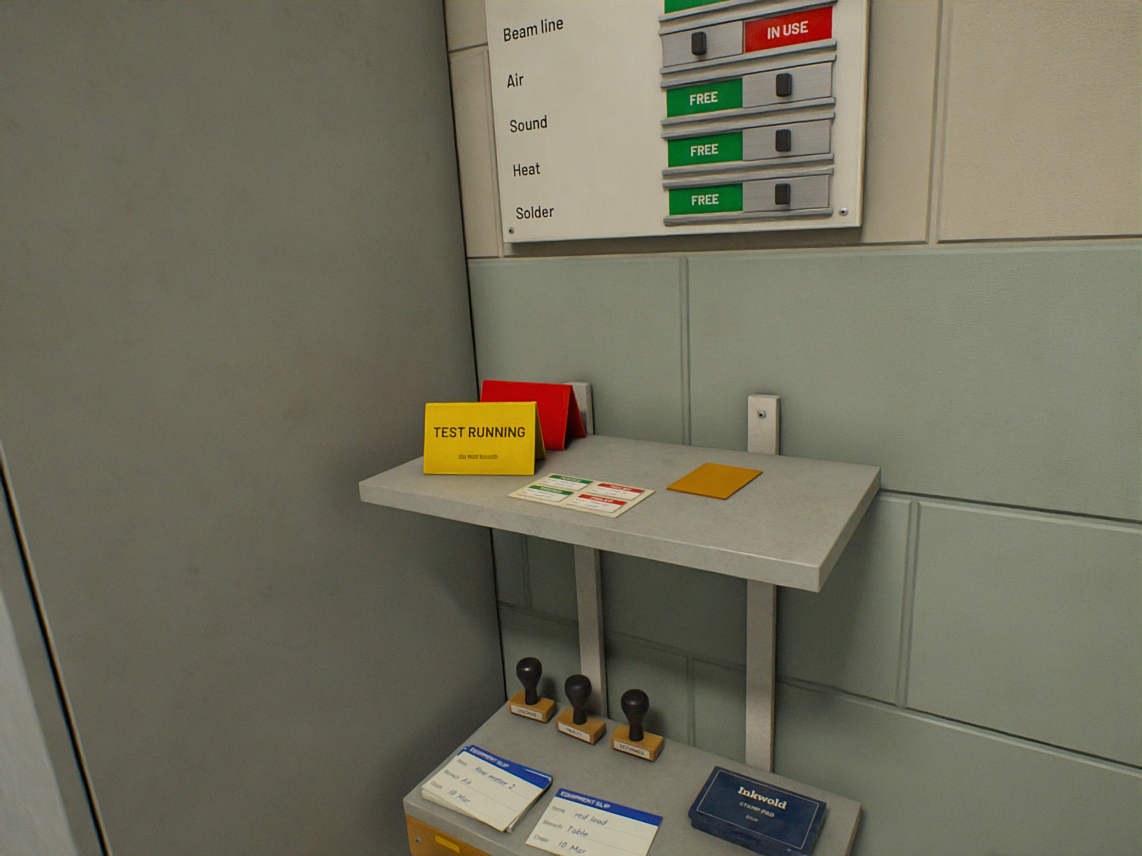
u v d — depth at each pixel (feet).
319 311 2.096
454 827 2.296
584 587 2.645
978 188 1.772
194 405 1.804
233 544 1.929
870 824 2.346
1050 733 1.992
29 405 1.501
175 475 1.779
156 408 1.725
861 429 2.059
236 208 1.852
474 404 2.143
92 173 1.562
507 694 3.081
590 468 2.122
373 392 2.297
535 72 2.244
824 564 1.491
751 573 1.538
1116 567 1.815
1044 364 1.790
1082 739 1.953
